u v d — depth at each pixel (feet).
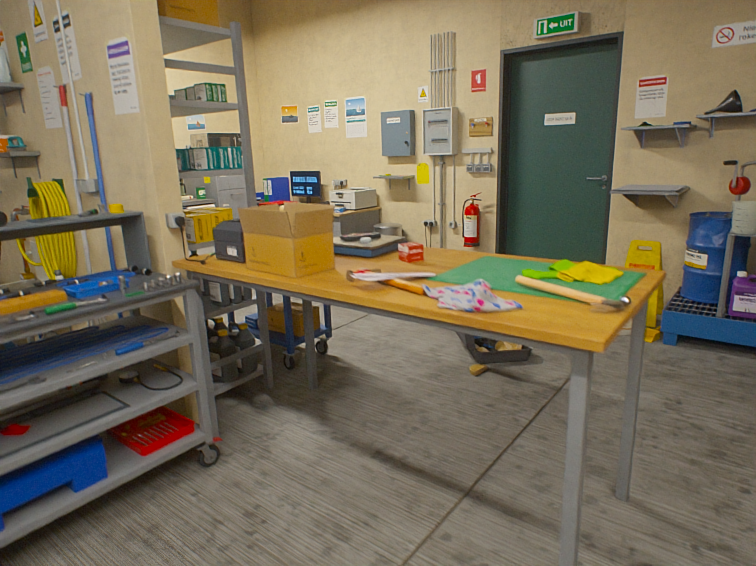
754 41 11.133
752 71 11.271
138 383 6.998
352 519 6.279
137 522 6.357
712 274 11.366
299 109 19.809
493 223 15.850
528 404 8.916
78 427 5.952
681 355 10.721
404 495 6.681
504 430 8.127
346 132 18.630
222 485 7.014
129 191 7.658
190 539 6.043
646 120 12.721
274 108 20.635
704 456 7.281
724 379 9.586
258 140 21.332
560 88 14.252
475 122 15.443
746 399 8.825
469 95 15.426
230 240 7.031
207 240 8.528
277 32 19.645
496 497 6.582
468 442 7.831
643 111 12.716
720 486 6.641
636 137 12.298
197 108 8.242
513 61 14.883
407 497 6.641
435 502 6.528
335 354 11.418
